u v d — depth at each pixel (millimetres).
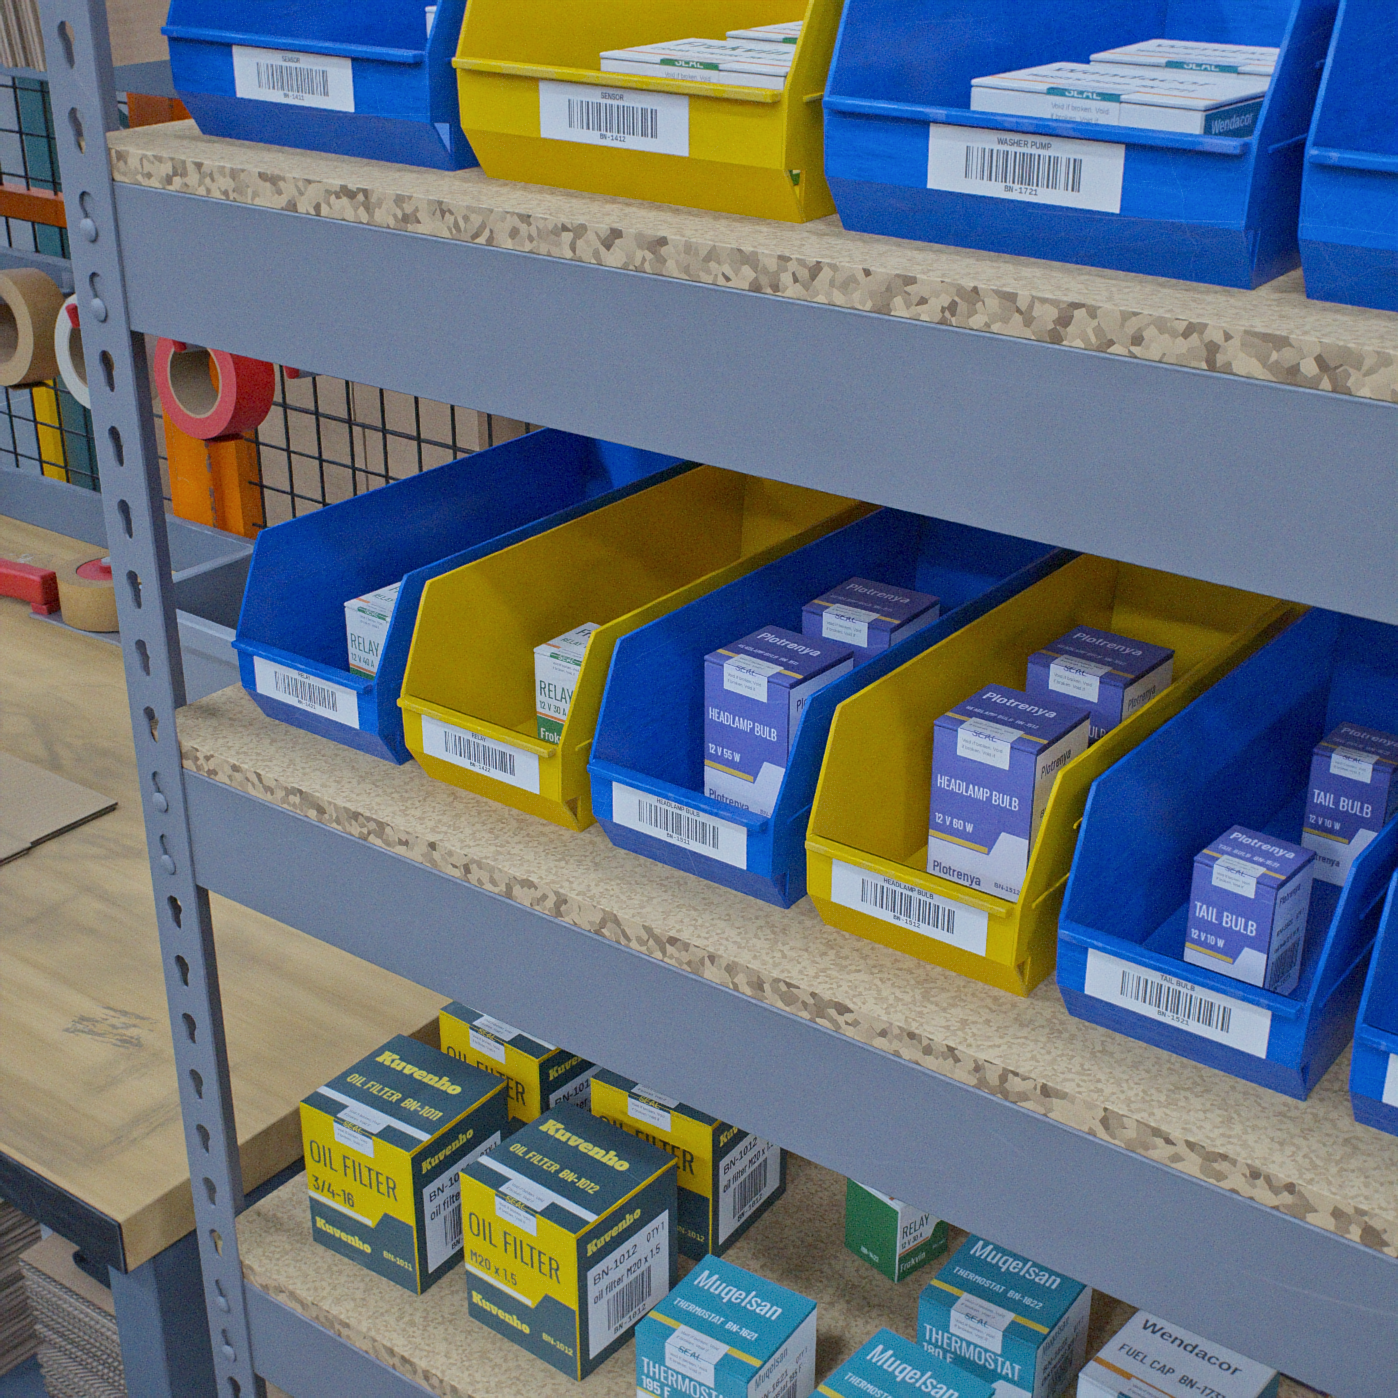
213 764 1051
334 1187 1187
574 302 795
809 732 876
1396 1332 726
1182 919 891
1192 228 671
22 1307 2024
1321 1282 739
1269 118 650
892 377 718
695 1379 1049
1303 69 661
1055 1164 796
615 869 939
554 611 1073
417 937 994
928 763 936
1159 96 715
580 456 1253
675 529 1145
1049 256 719
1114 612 1067
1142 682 925
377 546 1126
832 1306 1169
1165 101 706
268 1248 1214
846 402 734
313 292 883
